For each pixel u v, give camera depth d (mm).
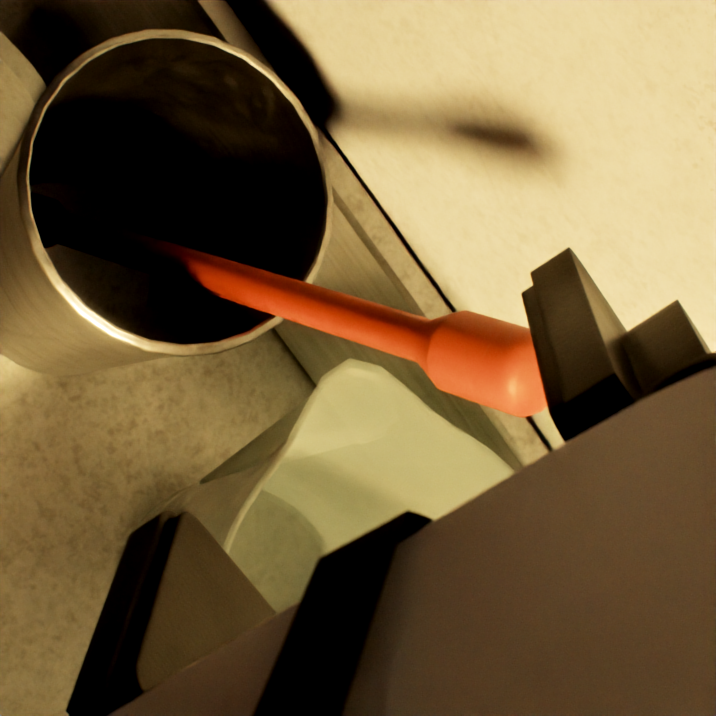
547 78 362
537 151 384
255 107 419
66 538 498
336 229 461
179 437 522
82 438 505
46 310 399
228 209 460
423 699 68
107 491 507
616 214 377
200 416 526
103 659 136
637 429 79
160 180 485
